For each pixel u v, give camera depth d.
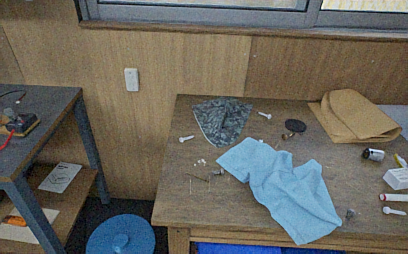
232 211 0.649
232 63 1.002
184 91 1.088
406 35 0.921
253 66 1.005
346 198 0.690
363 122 0.897
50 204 1.162
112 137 1.262
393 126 0.842
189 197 0.678
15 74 1.074
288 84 1.045
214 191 0.696
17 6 0.909
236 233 0.721
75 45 0.986
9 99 1.005
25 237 1.031
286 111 1.010
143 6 0.933
